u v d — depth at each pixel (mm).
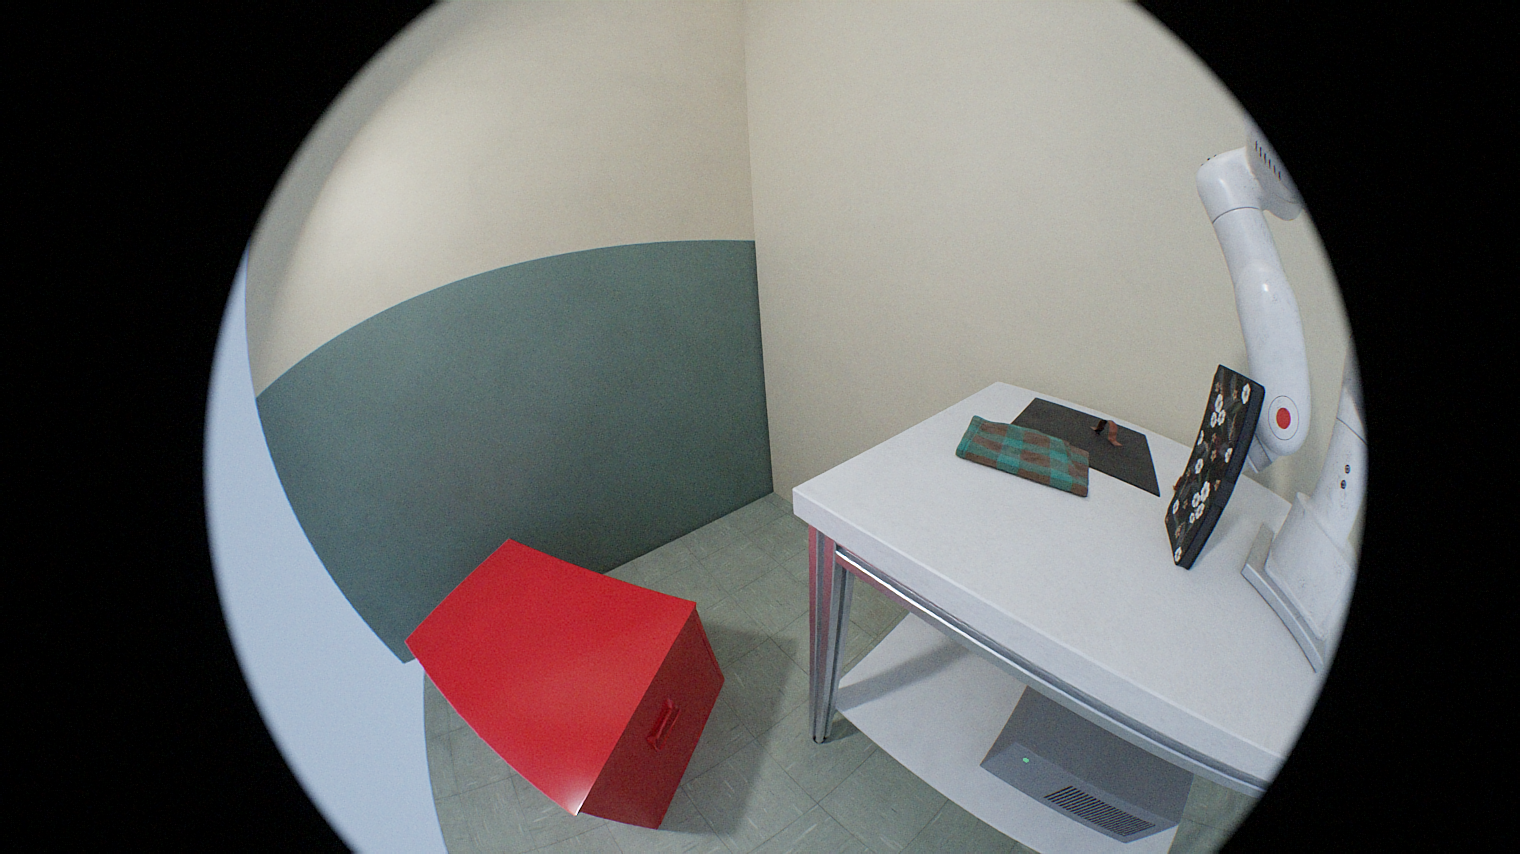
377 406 493
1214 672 70
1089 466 308
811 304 1051
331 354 323
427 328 548
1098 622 146
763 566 1235
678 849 404
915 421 916
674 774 545
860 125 623
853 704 562
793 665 869
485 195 504
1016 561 207
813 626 410
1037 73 245
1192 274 248
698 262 1030
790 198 920
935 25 292
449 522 742
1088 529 222
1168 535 188
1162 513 216
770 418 1477
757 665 873
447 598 590
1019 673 182
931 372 820
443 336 592
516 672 462
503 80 307
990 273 597
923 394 864
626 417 1075
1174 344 336
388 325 452
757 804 522
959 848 356
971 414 463
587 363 924
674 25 478
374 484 526
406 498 619
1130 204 289
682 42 546
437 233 457
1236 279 86
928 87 438
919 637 684
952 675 584
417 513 655
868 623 980
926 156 559
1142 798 136
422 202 375
